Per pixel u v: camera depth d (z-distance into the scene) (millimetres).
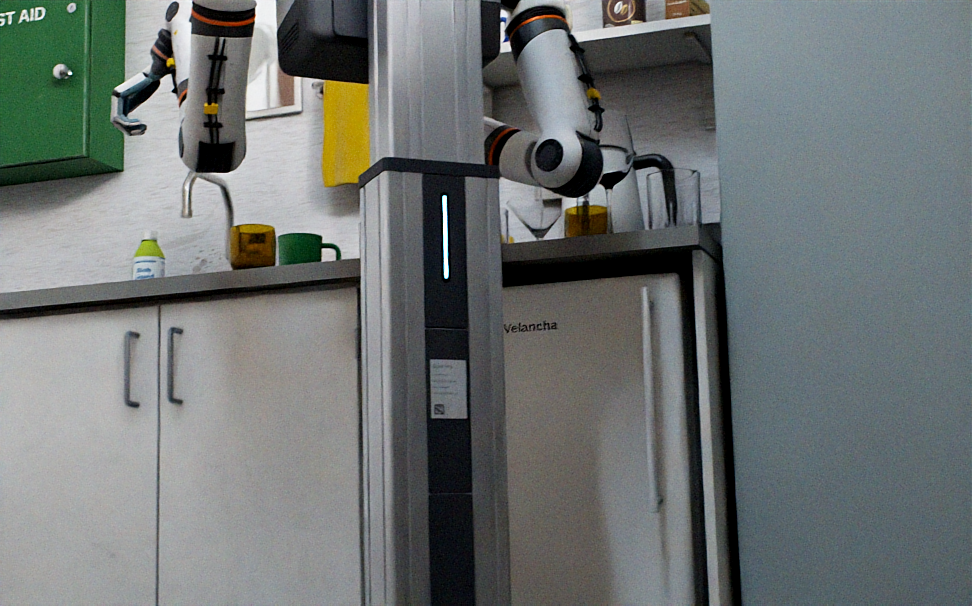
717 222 2832
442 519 1950
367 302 2043
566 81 2276
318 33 2128
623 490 2375
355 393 2526
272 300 2600
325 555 2501
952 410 2312
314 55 2188
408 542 1933
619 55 2996
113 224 3425
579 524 2389
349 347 2541
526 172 2277
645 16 2989
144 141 3430
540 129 2263
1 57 3404
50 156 3323
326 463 2524
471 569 1954
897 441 2332
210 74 2269
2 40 3410
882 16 2434
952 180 2362
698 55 2972
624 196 2704
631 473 2375
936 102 2387
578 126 2245
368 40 2129
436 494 1953
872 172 2403
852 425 2357
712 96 3008
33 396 2726
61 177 3472
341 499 2506
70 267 3445
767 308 2425
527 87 2298
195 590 2567
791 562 2356
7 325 2765
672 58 3023
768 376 2409
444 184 2027
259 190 3318
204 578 2565
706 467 2339
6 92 3386
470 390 1995
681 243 2361
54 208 3481
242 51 2282
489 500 1980
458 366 1992
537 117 2270
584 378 2421
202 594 2562
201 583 2565
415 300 1985
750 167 2467
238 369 2602
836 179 2420
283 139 3317
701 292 2381
